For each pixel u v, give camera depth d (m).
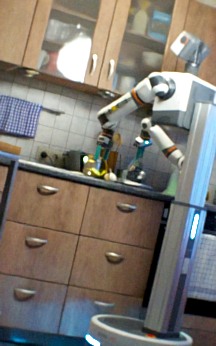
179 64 4.172
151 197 3.864
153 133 3.843
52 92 4.242
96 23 3.972
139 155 3.972
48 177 3.660
